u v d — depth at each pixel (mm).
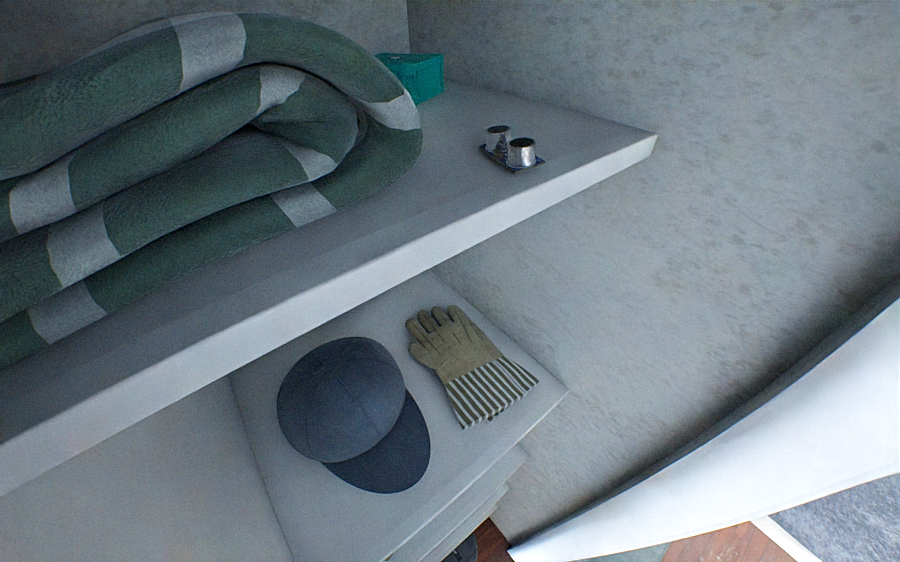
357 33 366
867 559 1137
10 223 75
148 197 99
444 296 631
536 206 174
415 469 382
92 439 84
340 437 366
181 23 90
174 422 262
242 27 91
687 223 245
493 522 1430
